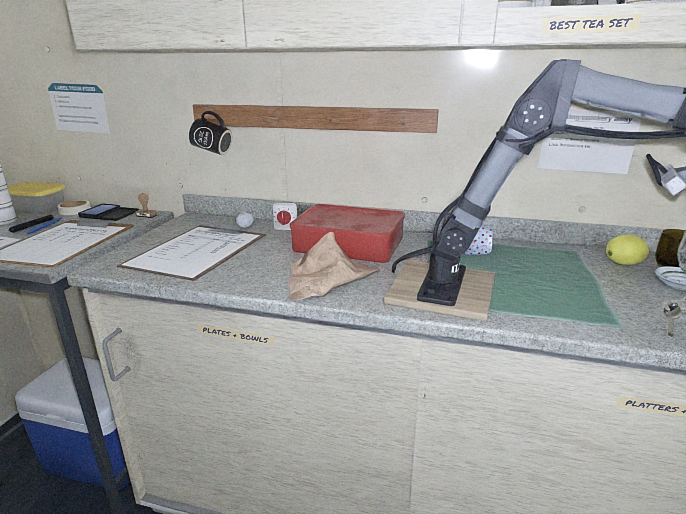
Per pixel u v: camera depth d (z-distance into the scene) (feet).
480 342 2.828
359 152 4.283
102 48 3.355
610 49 3.477
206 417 4.014
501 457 3.260
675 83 3.452
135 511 4.940
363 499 3.893
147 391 4.086
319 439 3.759
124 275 3.497
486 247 3.780
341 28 2.881
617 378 2.806
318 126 4.219
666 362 2.562
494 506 3.449
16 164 5.404
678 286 3.191
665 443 2.888
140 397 4.141
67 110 4.931
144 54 4.466
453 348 3.024
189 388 3.930
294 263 3.600
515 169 3.981
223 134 4.248
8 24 4.728
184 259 3.742
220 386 3.824
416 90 3.947
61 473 5.325
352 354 3.347
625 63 3.486
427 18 2.736
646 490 3.053
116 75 4.629
